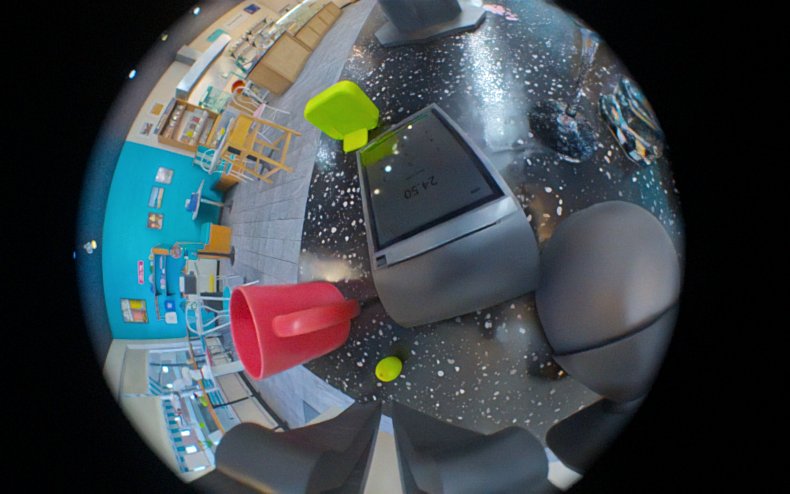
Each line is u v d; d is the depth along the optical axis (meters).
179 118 1.782
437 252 0.084
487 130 0.123
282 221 1.687
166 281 2.216
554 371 0.079
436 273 0.084
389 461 0.128
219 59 1.921
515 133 0.110
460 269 0.079
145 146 1.297
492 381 0.104
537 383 0.084
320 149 0.232
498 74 0.112
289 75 2.190
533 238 0.063
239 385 2.015
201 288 2.732
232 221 2.778
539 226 0.101
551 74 0.079
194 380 1.432
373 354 0.160
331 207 0.206
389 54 0.189
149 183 1.657
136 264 1.528
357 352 0.170
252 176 2.421
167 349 1.824
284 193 1.731
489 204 0.076
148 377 0.837
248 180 2.514
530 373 0.090
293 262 1.518
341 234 0.193
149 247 1.842
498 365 0.105
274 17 2.340
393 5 0.114
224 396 1.655
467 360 0.118
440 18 0.125
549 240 0.094
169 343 1.933
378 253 0.104
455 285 0.081
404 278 0.092
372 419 0.051
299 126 1.800
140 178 1.413
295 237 1.533
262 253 1.882
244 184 2.618
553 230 0.095
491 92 0.118
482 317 0.117
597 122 0.061
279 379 1.614
